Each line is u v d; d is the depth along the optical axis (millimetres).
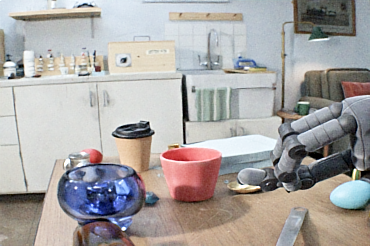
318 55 3154
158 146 2376
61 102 2185
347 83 2867
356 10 3144
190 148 765
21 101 2129
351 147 416
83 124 2243
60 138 2230
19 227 1938
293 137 418
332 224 582
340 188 628
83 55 2551
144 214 645
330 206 654
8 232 1868
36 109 2160
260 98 2484
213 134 2437
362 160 422
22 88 2114
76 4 2444
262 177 453
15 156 2190
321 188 746
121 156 876
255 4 2934
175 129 2376
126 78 2237
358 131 392
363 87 2844
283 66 2938
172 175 686
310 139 402
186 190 687
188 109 2431
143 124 902
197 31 2878
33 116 2165
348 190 616
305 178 449
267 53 3049
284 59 2927
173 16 2802
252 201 695
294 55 3105
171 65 2318
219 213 646
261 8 2952
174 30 2838
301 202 680
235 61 2723
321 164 449
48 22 2624
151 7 2766
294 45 3085
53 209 660
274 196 715
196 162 665
